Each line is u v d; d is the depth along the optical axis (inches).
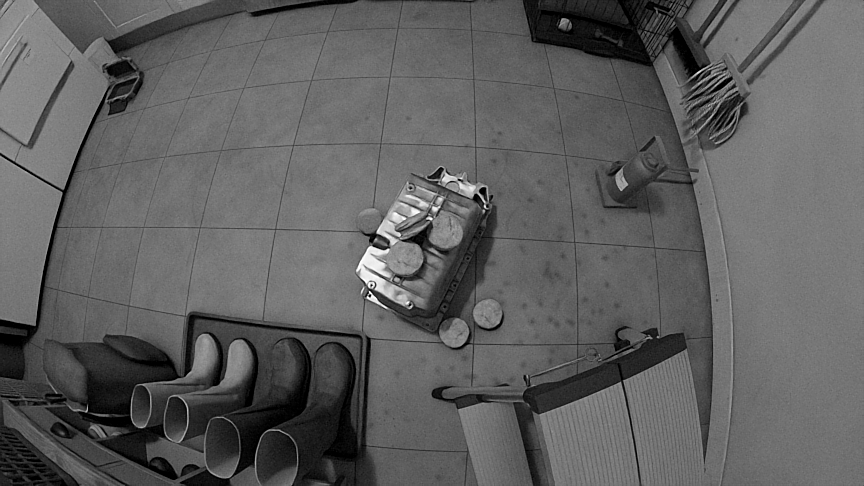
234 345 34.51
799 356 19.94
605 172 40.22
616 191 37.78
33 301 35.30
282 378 32.69
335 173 41.61
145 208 41.49
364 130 43.16
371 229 38.22
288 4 49.41
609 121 43.30
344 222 39.92
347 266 38.58
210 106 45.76
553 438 17.81
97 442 21.88
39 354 35.32
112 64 42.93
